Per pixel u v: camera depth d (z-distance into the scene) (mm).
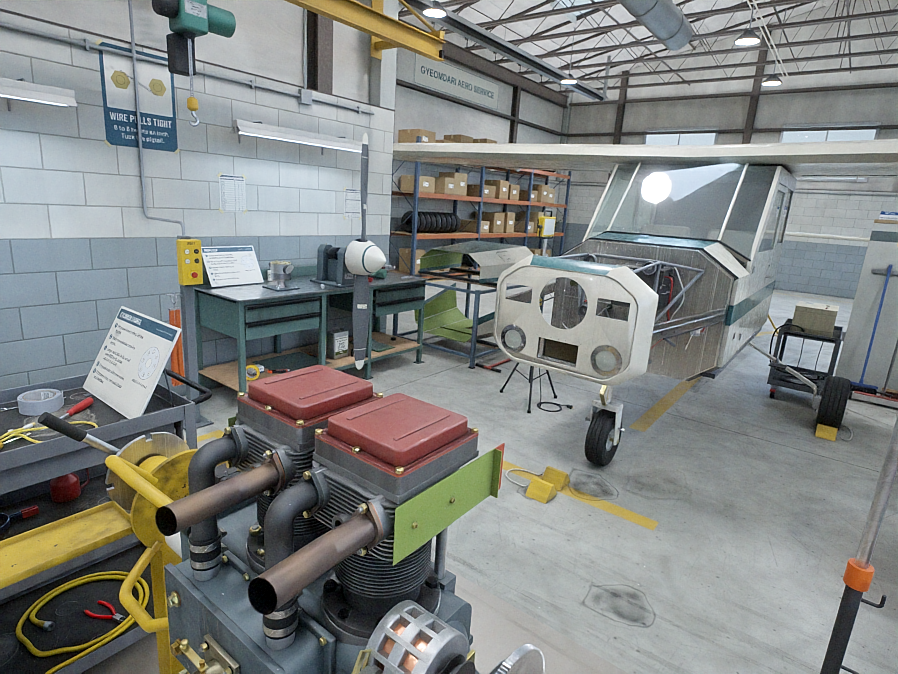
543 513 2802
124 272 3550
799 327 4794
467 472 842
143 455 1401
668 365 3220
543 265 2499
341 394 919
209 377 3956
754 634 2073
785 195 3888
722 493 3128
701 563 2479
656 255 3165
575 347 2522
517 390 4657
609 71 14412
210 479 883
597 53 13242
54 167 3133
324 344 4219
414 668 640
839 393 4003
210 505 736
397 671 647
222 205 4000
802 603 2260
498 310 2689
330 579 882
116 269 3507
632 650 1958
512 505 2858
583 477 3209
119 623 1757
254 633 815
